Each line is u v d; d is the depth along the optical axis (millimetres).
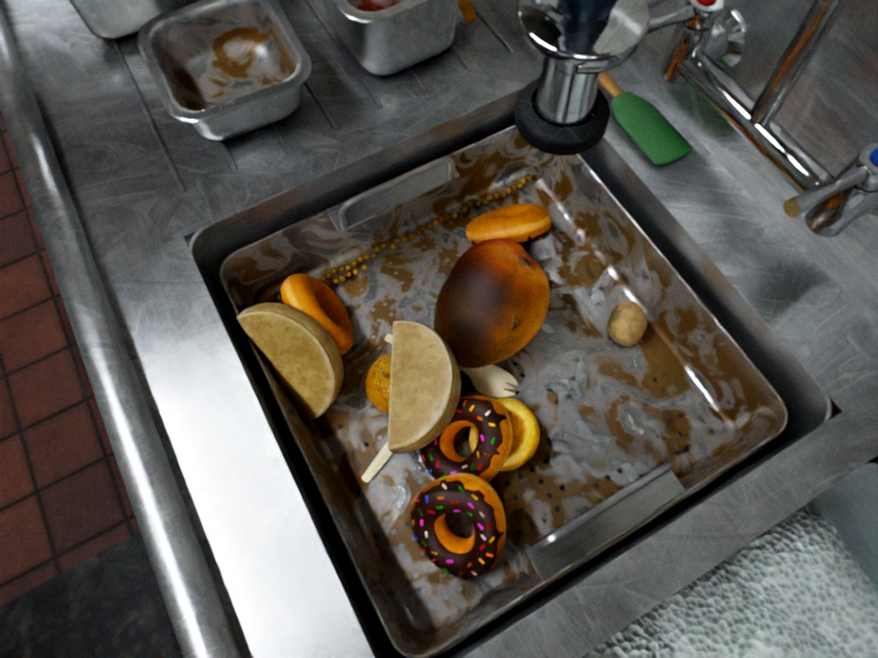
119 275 636
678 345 726
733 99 560
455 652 607
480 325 635
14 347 1567
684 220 661
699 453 680
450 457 640
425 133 720
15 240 1705
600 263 783
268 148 706
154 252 648
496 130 785
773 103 524
